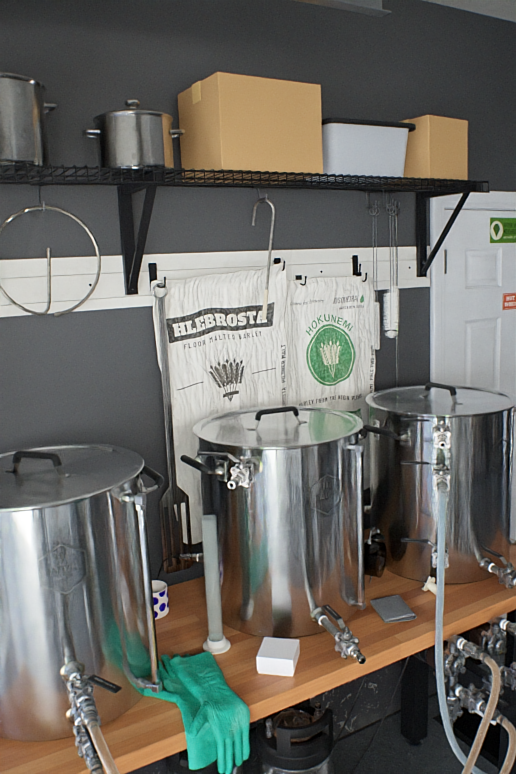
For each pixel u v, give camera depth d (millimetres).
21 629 1309
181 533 2103
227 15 2007
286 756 1750
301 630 1718
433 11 2398
